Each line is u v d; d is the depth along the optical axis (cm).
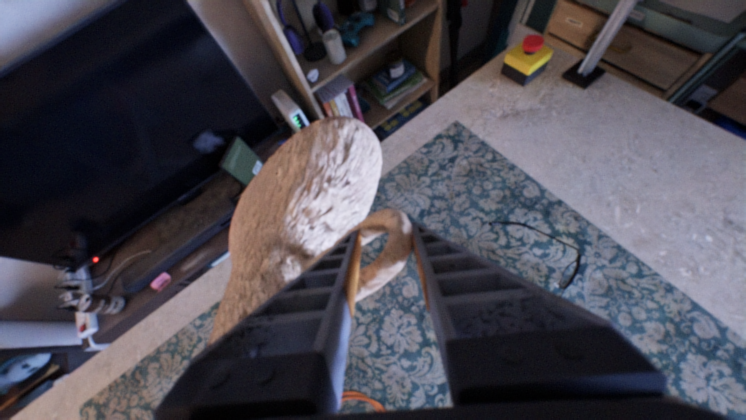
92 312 93.8
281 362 6.7
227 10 89.8
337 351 8.1
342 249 13.6
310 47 100.8
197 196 114.6
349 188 20.6
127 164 86.6
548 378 5.2
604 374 5.1
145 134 83.3
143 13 64.3
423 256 10.9
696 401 36.6
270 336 8.6
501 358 5.8
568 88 59.6
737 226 43.4
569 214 49.2
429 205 55.3
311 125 23.2
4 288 114.6
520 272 47.1
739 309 39.4
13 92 61.5
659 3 79.6
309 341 8.6
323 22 90.9
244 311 17.0
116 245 115.4
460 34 160.7
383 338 47.4
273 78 115.3
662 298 41.7
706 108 108.5
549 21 100.0
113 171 85.8
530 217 50.4
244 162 104.6
